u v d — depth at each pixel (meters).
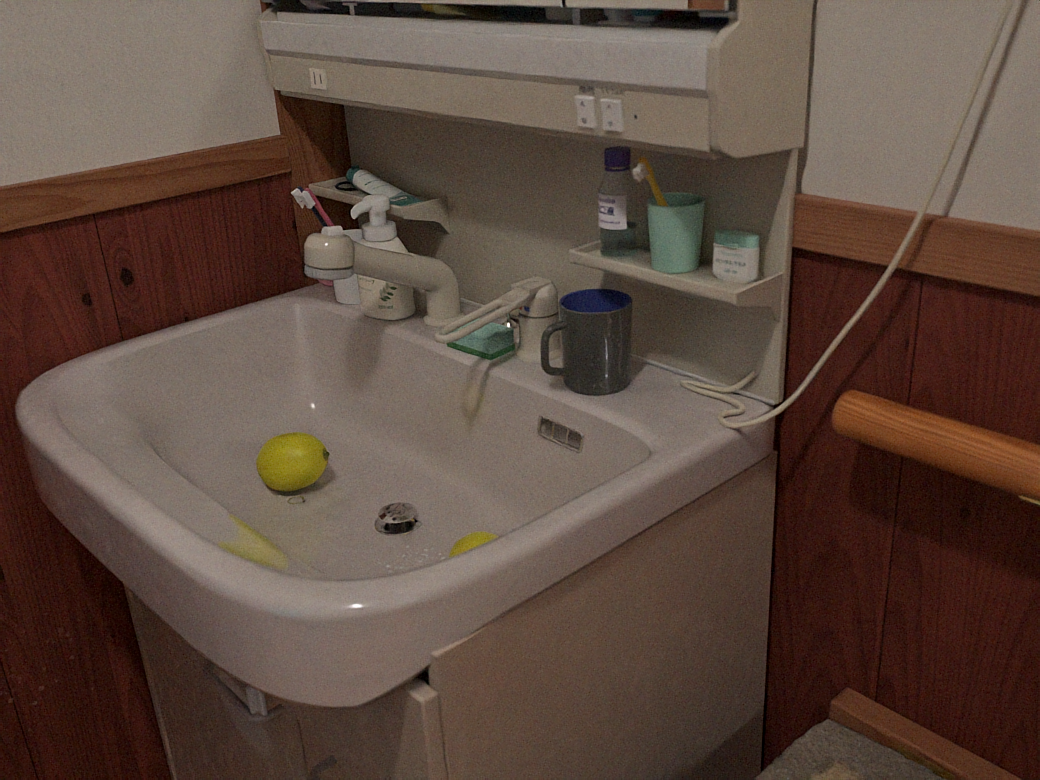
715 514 1.044
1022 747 1.005
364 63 1.213
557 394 1.123
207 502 1.064
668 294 1.126
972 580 0.985
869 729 1.093
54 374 1.244
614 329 1.076
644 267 1.043
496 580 0.836
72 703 1.451
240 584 0.821
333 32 1.232
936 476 0.978
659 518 0.968
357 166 1.452
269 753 1.208
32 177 1.235
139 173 1.301
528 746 0.932
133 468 1.079
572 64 0.964
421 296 1.436
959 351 0.921
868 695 1.127
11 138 1.208
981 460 0.854
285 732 1.144
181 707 1.428
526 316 1.190
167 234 1.358
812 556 1.122
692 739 1.138
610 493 0.920
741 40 0.858
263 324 1.441
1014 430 0.906
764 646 1.195
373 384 1.392
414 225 1.438
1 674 1.369
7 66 1.185
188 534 0.894
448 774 0.867
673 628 1.048
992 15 0.820
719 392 1.099
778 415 1.094
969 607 0.997
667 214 1.015
